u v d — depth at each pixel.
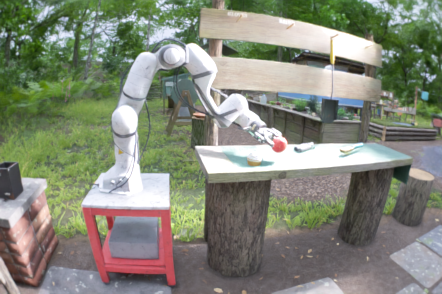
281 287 1.150
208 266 1.321
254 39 1.322
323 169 1.132
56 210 1.628
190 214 1.916
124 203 0.994
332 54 1.420
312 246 1.513
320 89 1.484
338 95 1.526
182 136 4.326
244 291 1.125
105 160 2.982
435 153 4.185
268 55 25.375
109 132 4.575
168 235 1.043
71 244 1.312
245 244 1.188
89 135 4.167
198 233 1.605
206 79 1.120
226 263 1.229
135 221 1.284
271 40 1.344
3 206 0.812
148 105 9.435
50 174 2.291
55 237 1.255
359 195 1.441
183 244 1.522
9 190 0.882
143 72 1.008
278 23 1.329
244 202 1.131
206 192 1.501
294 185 2.571
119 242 1.075
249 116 1.241
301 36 1.378
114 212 0.973
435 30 12.827
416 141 5.440
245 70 1.352
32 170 2.208
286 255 1.432
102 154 3.140
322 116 1.499
